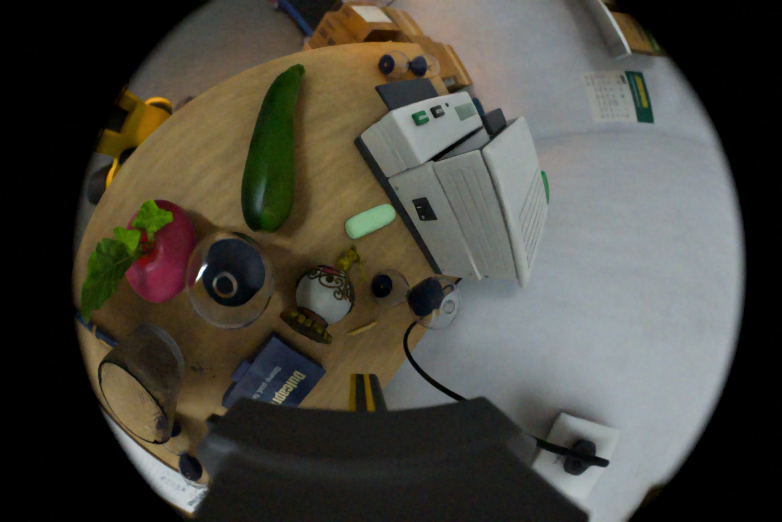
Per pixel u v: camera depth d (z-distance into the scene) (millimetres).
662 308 127
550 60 481
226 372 141
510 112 893
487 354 272
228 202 137
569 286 267
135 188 53
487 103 931
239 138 129
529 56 535
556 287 282
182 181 97
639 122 358
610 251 251
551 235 366
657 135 294
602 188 359
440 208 215
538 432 152
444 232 241
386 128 170
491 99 894
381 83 223
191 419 94
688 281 98
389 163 207
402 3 505
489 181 154
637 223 234
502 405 204
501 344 271
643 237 210
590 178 414
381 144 190
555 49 406
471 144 290
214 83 393
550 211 420
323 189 203
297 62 138
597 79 382
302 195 189
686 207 130
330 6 473
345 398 247
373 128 178
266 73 120
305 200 192
